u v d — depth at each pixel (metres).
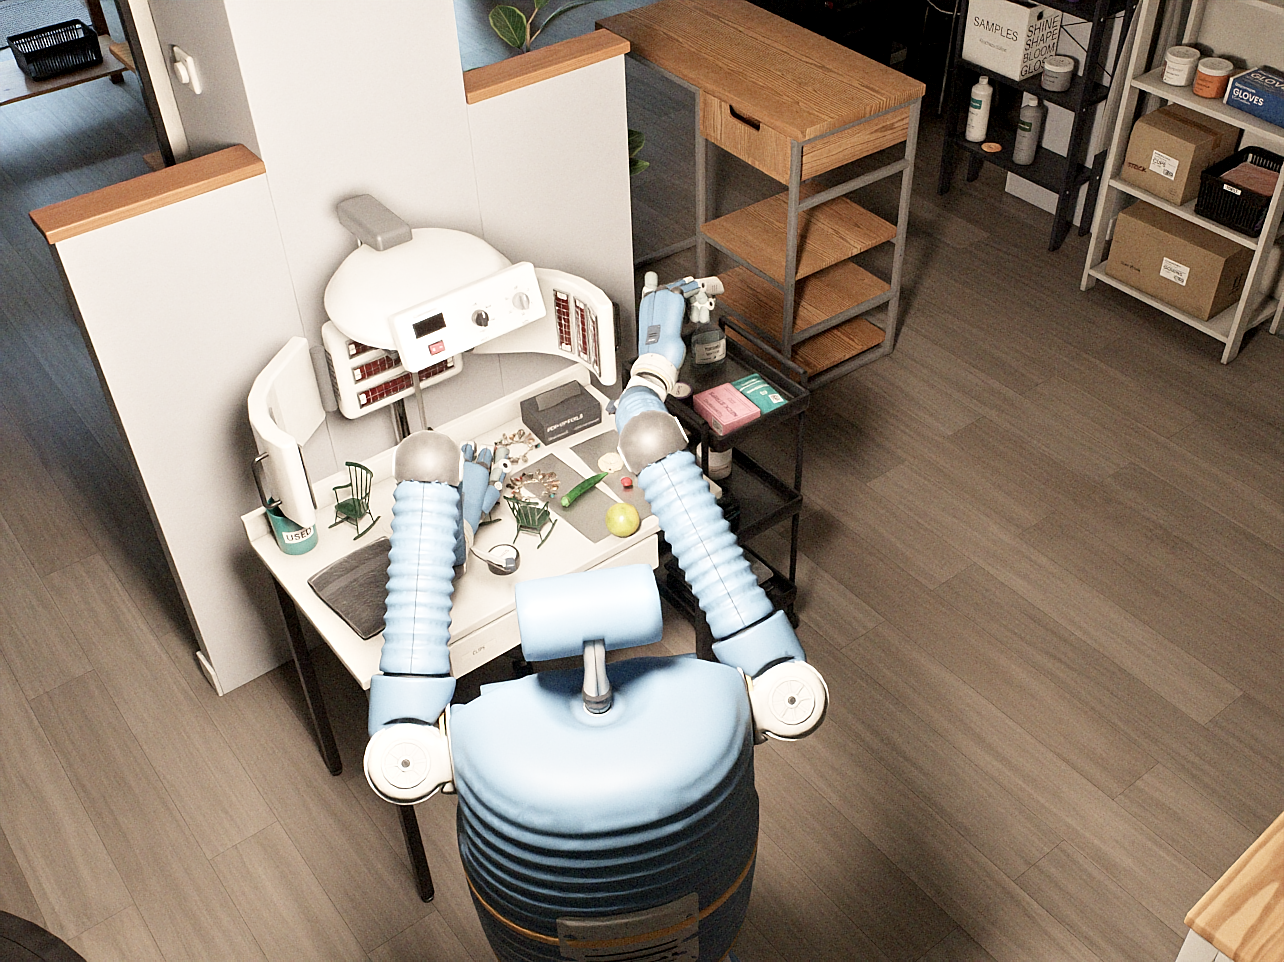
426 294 2.460
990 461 4.149
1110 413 4.318
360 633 2.537
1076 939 2.913
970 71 6.212
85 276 2.668
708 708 1.887
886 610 3.676
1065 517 3.946
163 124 3.134
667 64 4.123
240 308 2.927
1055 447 4.193
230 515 3.206
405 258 2.541
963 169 5.595
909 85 3.936
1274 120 4.045
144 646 3.639
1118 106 4.683
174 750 3.365
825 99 3.878
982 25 4.893
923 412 4.345
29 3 7.267
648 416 2.063
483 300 2.435
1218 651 3.534
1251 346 4.581
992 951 2.896
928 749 3.313
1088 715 3.382
